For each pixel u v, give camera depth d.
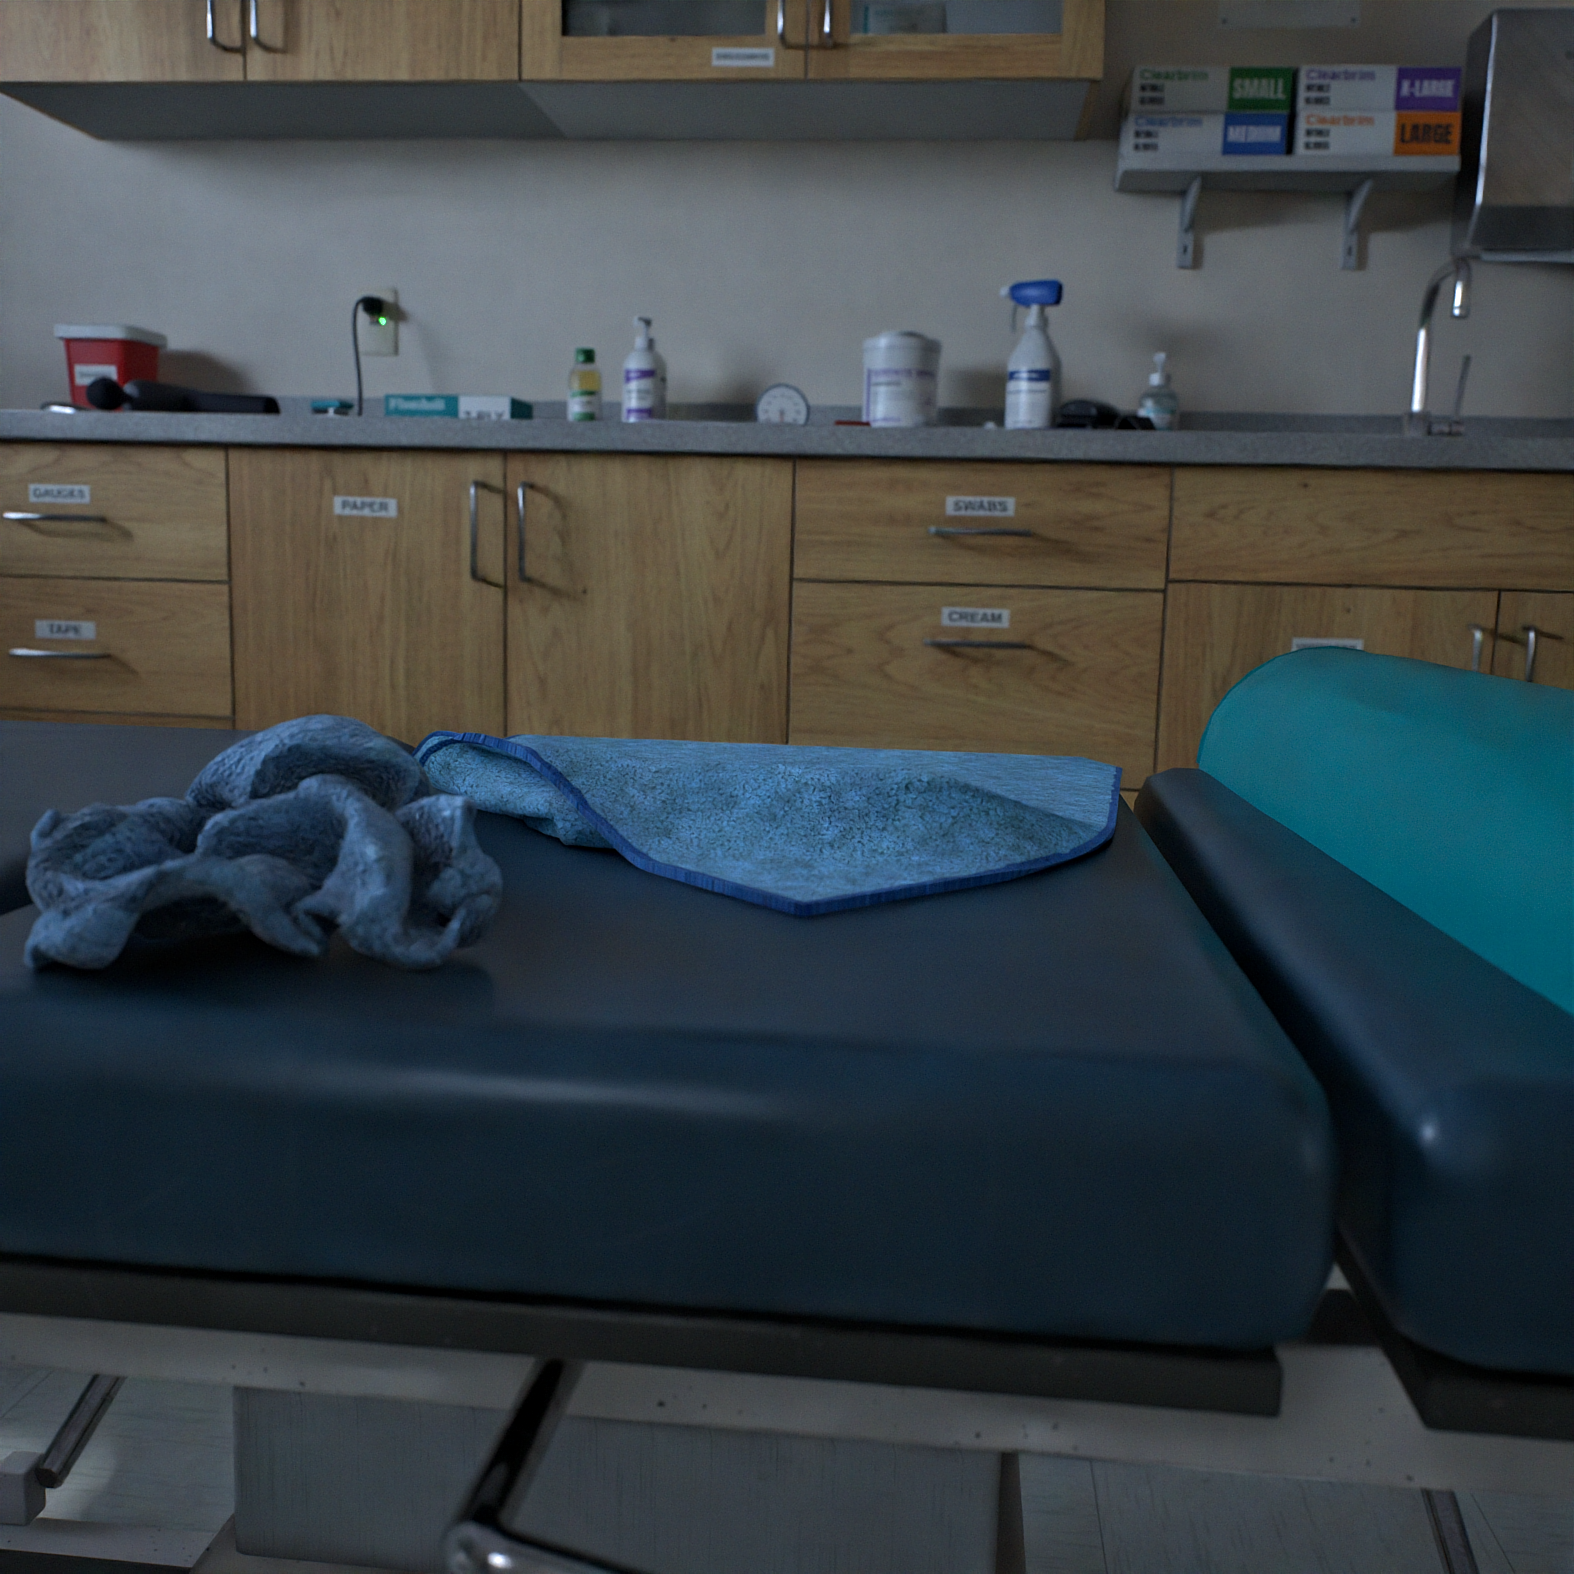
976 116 2.404
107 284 2.733
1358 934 0.514
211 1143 0.392
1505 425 2.500
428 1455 0.616
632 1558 0.612
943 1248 0.375
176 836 0.509
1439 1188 0.365
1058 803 0.748
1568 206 2.343
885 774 0.608
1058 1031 0.400
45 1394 1.344
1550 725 0.545
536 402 2.664
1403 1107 0.383
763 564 2.103
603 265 2.636
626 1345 0.401
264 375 2.726
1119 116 2.512
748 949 0.474
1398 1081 0.393
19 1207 0.400
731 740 2.143
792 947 0.477
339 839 0.473
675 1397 0.453
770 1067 0.382
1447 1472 0.431
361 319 2.688
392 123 2.535
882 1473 0.596
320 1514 0.625
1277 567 2.031
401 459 2.136
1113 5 2.489
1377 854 0.597
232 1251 0.400
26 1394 1.343
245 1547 0.631
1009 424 2.437
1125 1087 0.374
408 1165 0.387
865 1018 0.406
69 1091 0.395
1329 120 2.345
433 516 2.143
